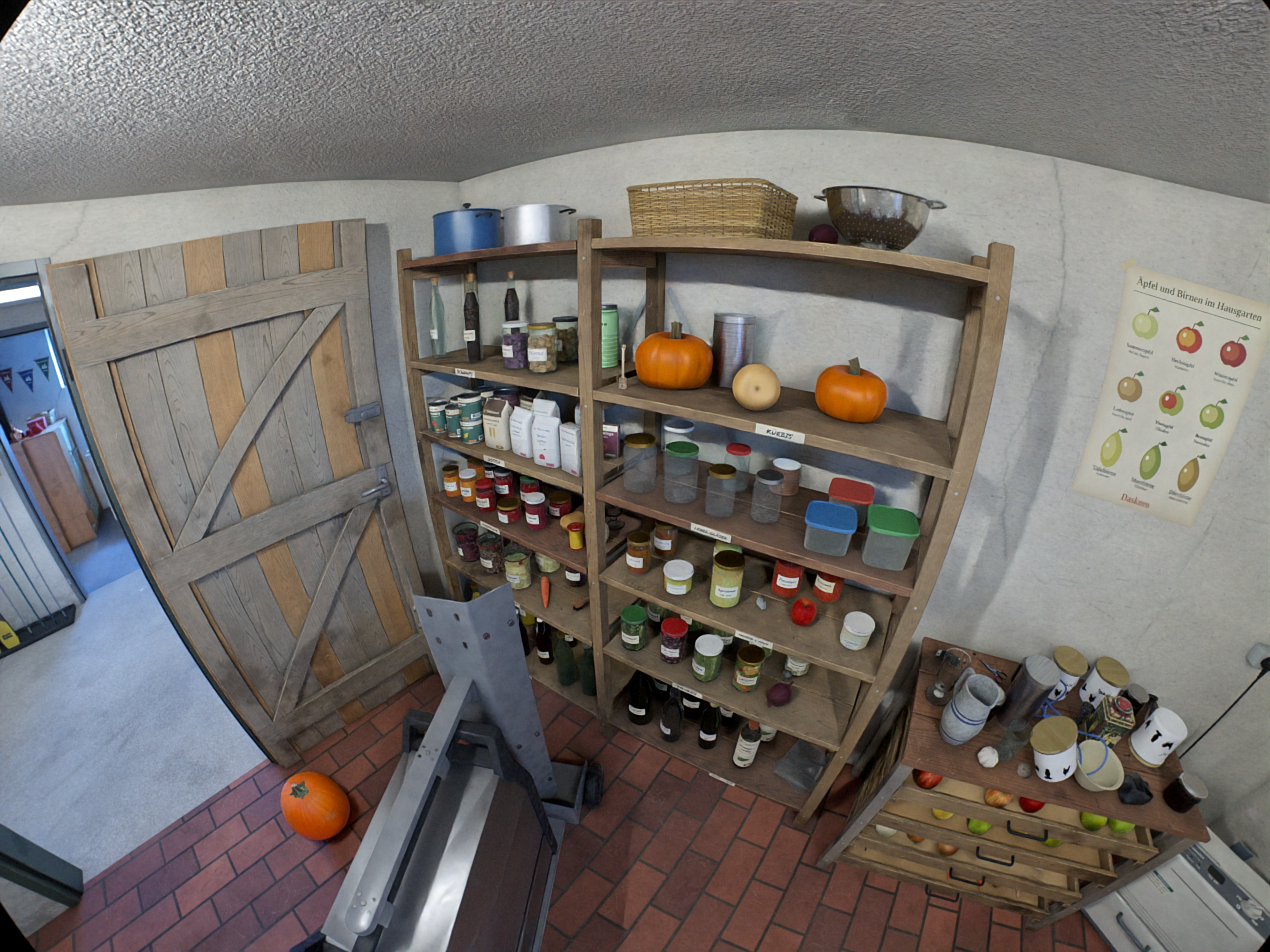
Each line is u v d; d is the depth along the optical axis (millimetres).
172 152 535
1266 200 381
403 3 355
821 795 1234
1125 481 782
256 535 1196
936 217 869
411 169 1267
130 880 709
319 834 1046
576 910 1074
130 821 877
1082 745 697
